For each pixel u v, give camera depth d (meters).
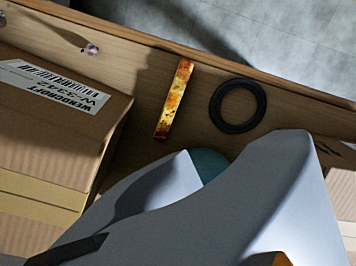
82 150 0.167
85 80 0.274
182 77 0.272
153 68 0.290
